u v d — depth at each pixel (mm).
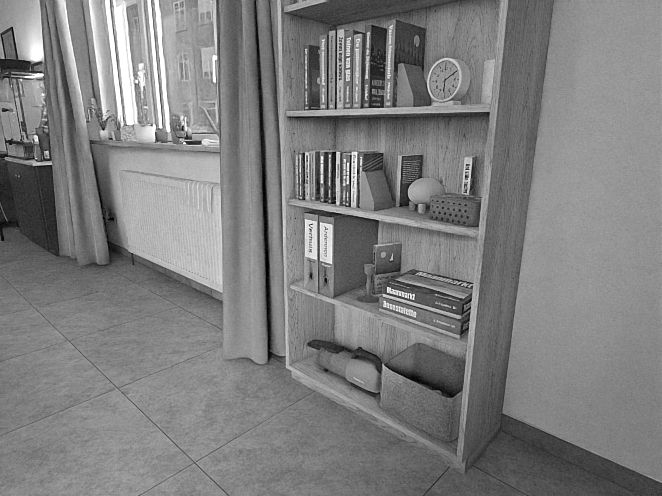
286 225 1678
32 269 3310
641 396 1239
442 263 1559
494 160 1094
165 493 1285
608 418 1310
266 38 1638
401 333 1748
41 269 3311
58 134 3246
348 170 1466
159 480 1333
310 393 1775
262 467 1386
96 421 1599
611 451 1322
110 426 1573
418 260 1627
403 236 1653
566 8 1187
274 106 1712
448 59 1179
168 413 1646
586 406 1347
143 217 3032
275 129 1735
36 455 1432
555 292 1347
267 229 1905
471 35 1339
